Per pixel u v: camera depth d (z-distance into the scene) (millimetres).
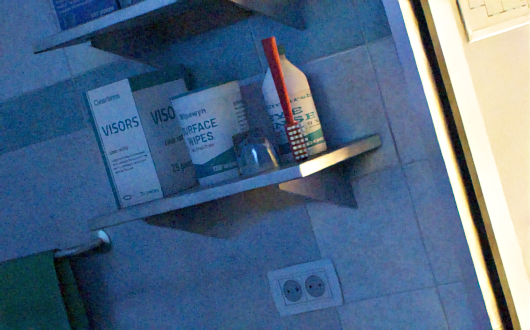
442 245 2398
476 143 2442
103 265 2813
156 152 2440
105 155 2480
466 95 2443
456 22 2635
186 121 2380
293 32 2451
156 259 2737
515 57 2796
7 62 2817
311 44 2438
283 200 2547
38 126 2815
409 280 2449
